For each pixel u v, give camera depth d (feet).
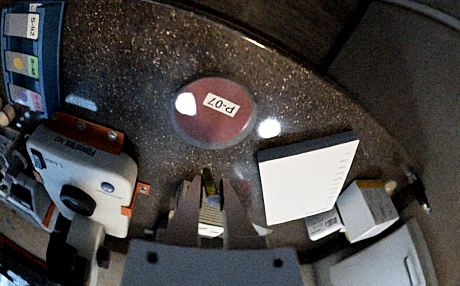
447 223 0.823
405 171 1.188
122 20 0.441
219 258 0.312
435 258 0.785
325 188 0.994
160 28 0.481
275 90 0.655
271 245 1.845
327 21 2.905
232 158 0.868
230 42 0.534
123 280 0.223
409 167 1.156
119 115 0.669
